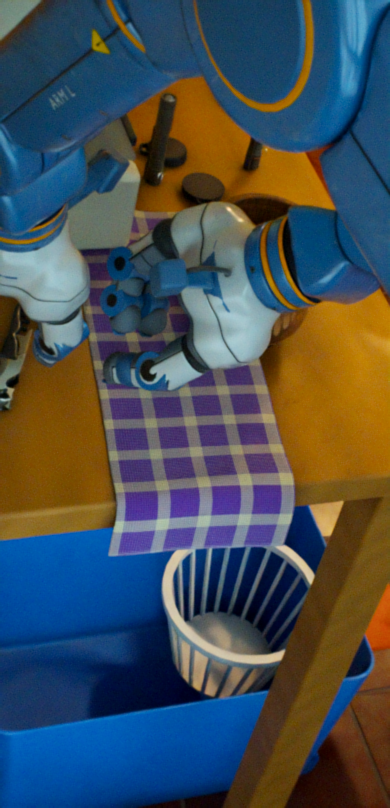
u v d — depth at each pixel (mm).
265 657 1465
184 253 855
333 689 1216
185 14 453
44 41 579
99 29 540
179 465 932
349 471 960
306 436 977
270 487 931
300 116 419
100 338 1008
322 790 1638
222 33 432
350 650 1171
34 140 649
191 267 791
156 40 498
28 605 1633
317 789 1638
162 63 502
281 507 935
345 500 975
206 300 841
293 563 1571
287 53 407
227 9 425
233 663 1458
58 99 604
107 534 1584
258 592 1746
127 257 881
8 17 914
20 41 596
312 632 1158
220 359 853
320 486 952
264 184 1189
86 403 960
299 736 1266
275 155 1223
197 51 455
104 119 591
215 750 1505
